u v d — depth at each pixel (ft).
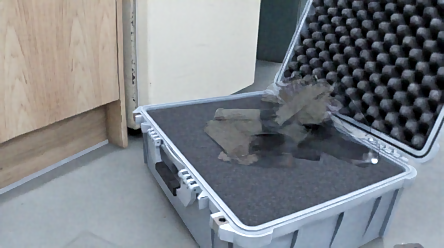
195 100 2.994
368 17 2.654
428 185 2.847
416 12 2.302
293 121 2.736
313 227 1.718
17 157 2.477
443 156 3.390
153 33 2.903
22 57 2.120
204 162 2.063
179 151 2.127
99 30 2.627
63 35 2.355
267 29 6.821
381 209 2.028
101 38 2.666
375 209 1.949
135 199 2.501
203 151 2.190
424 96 2.189
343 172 2.028
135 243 2.077
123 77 2.991
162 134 2.315
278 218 1.604
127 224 2.237
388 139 2.275
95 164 2.920
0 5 1.890
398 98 2.253
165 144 2.203
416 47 2.274
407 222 2.365
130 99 3.239
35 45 2.181
